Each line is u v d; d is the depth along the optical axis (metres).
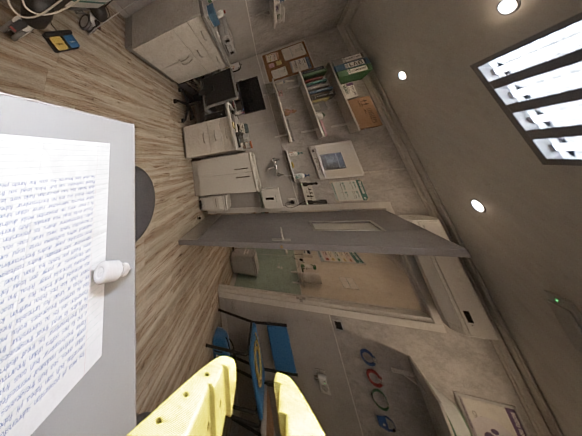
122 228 0.308
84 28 1.257
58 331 0.202
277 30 2.308
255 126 2.514
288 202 2.127
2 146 0.197
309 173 2.111
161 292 1.384
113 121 0.347
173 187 1.878
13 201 0.194
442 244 1.077
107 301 0.257
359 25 2.031
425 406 1.410
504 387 1.292
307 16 2.143
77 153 0.269
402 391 1.472
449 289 1.383
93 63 1.320
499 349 1.326
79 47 1.243
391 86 1.789
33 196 0.210
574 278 0.898
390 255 2.697
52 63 1.049
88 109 1.191
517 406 1.255
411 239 1.177
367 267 2.552
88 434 0.204
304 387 1.709
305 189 2.028
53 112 0.253
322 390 1.650
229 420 1.786
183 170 2.158
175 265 1.609
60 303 0.209
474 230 1.338
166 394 1.208
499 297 1.286
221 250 2.610
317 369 1.695
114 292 0.270
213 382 0.057
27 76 0.918
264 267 2.883
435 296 1.425
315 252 3.120
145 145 1.631
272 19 1.911
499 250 1.205
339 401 1.598
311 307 1.817
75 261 0.233
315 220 1.738
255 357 1.600
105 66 1.420
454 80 1.205
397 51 1.605
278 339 1.797
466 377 1.365
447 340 1.440
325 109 2.096
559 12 0.743
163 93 2.167
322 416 1.618
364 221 1.563
